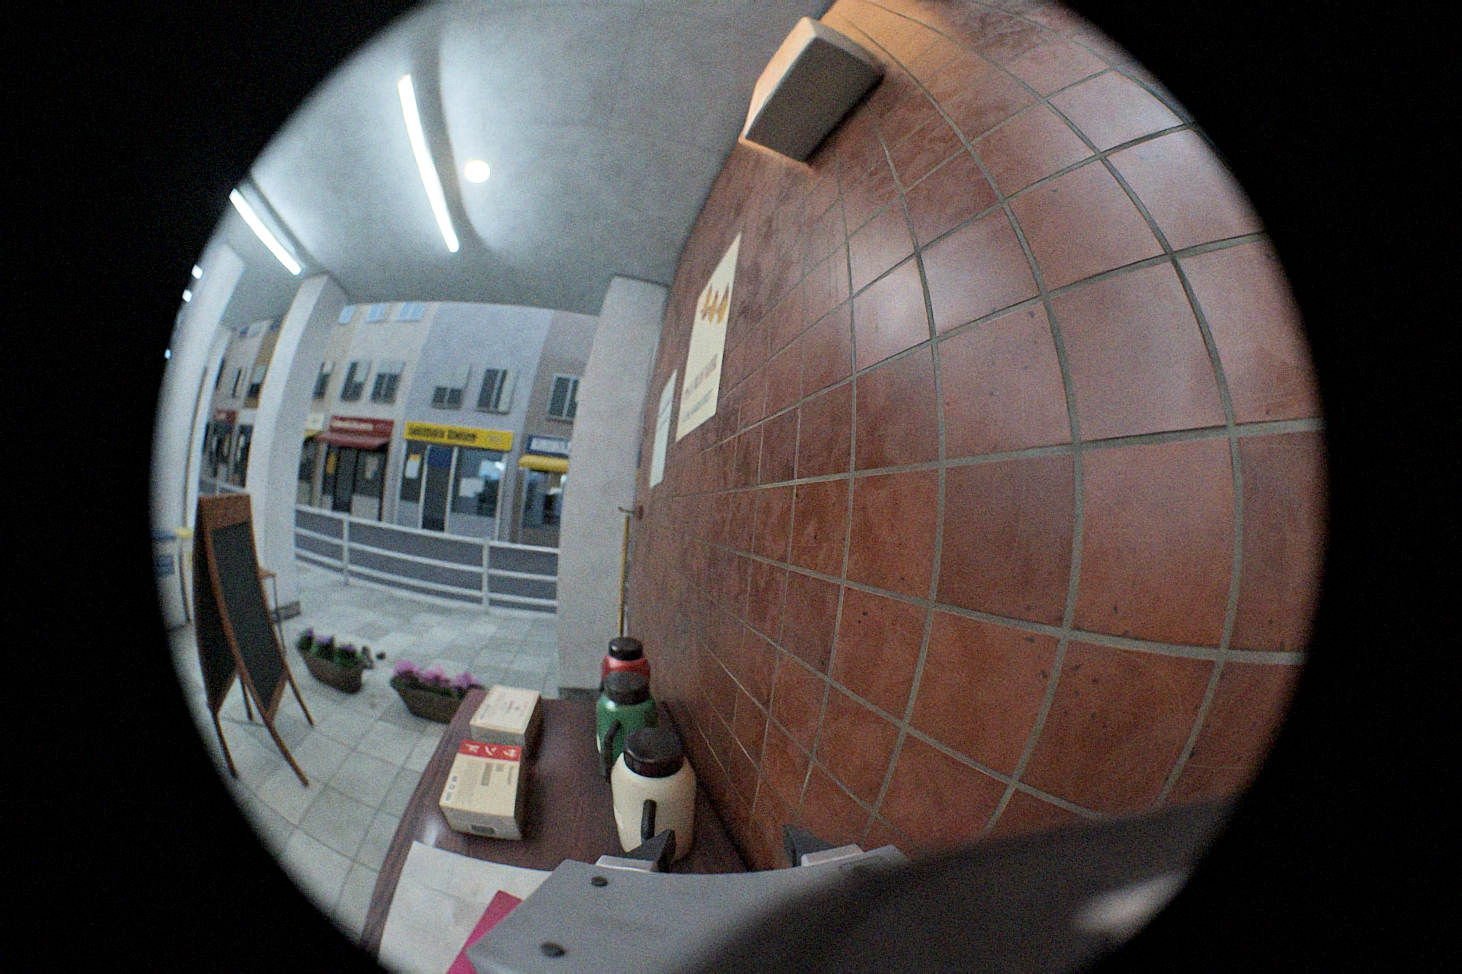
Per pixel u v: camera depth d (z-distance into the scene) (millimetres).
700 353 704
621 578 1318
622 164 964
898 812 128
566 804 303
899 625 171
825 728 208
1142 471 63
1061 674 82
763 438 366
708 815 342
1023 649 102
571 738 465
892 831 125
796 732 238
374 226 721
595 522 1775
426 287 1514
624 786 252
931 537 161
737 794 309
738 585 383
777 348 357
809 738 222
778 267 377
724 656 396
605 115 674
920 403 175
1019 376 116
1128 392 66
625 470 1851
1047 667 89
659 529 894
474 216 1048
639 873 70
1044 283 95
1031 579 106
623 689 401
